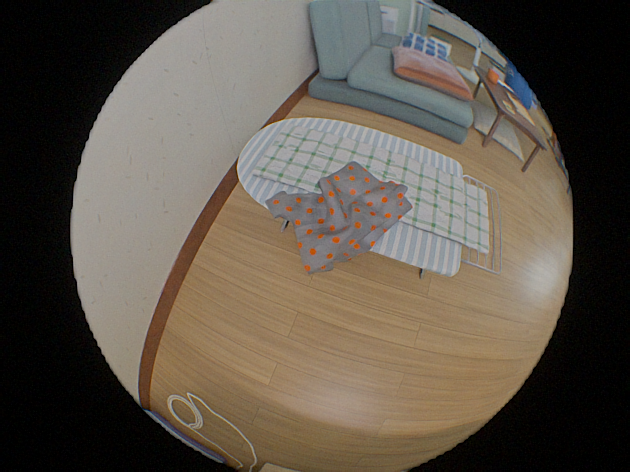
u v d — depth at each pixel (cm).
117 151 27.6
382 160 57.0
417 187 53.7
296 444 42.3
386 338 57.8
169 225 52.0
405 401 48.9
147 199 41.5
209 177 63.2
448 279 65.1
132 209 37.4
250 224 72.1
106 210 29.1
